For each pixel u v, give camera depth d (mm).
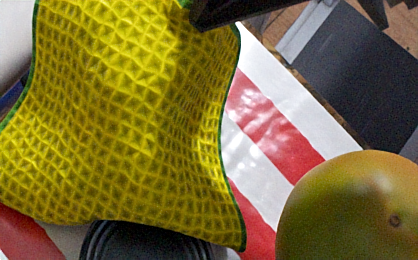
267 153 465
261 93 479
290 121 472
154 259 416
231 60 428
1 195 439
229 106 477
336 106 1185
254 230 449
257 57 487
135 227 422
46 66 418
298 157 464
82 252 416
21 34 495
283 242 389
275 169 462
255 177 460
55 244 451
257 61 486
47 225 455
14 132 435
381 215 353
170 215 387
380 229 350
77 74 390
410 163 375
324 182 375
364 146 466
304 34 1343
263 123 472
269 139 468
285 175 460
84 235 452
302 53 1218
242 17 350
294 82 481
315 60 1213
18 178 428
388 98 1187
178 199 386
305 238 371
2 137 438
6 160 433
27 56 502
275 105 476
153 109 369
